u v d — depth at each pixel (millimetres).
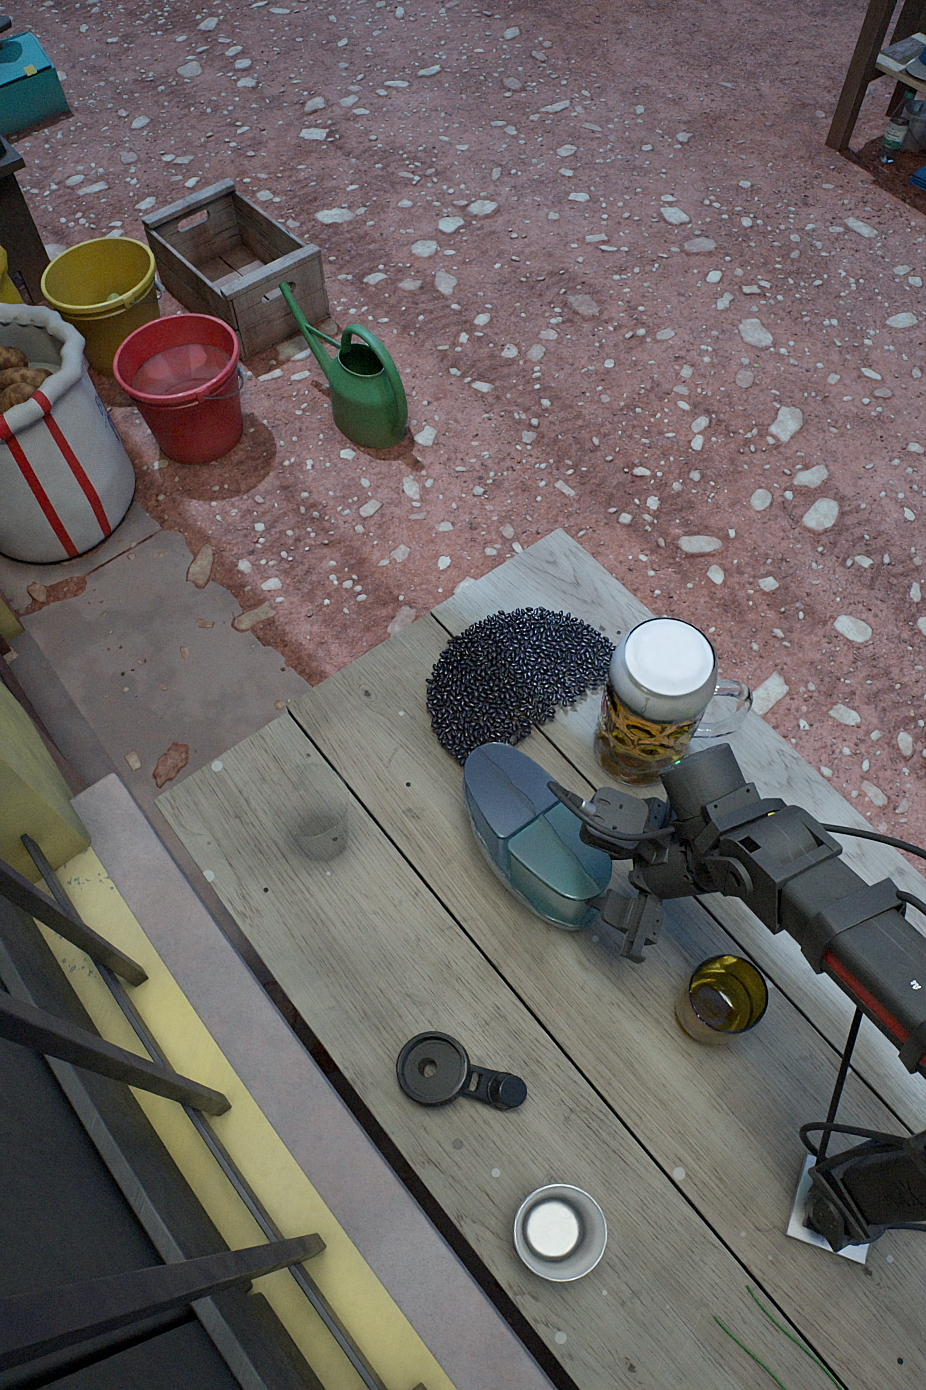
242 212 2528
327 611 2055
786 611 2043
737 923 991
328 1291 594
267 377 2398
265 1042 674
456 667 1126
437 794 1067
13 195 2312
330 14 3391
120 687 1970
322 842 1043
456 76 3137
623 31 3296
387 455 2262
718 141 2922
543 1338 810
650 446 2264
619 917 823
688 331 2466
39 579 2109
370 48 3245
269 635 2025
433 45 3252
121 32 3367
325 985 969
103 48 3313
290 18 3384
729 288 2557
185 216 2474
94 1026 668
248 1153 636
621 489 2210
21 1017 341
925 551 2111
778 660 1980
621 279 2574
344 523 2166
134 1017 612
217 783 1078
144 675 1983
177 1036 675
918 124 2807
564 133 2943
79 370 1813
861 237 2673
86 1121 490
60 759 907
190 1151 637
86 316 2208
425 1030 946
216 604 2065
